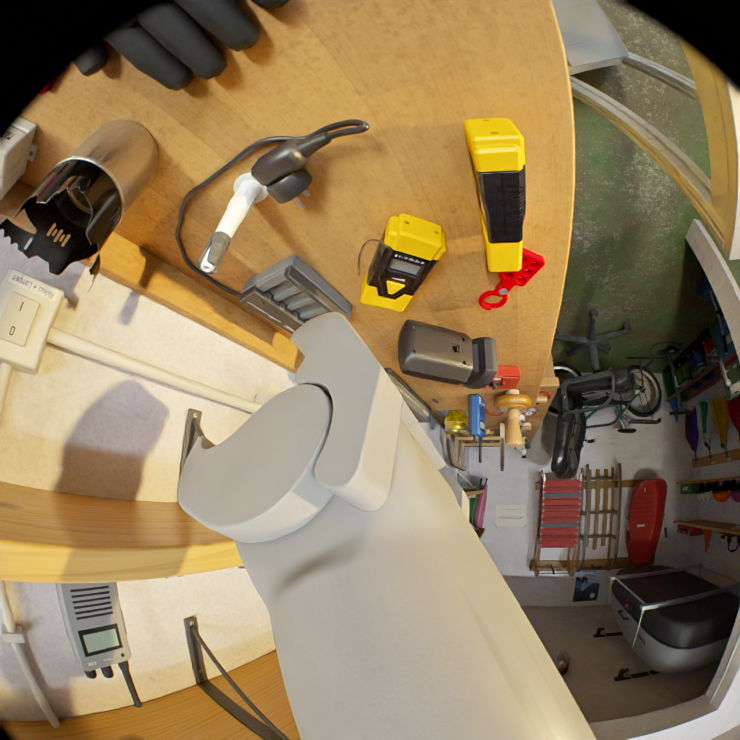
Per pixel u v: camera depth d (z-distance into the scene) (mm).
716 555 1137
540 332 399
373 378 63
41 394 127
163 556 126
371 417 56
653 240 752
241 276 300
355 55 61
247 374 419
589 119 359
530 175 149
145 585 229
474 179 168
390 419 63
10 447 90
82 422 179
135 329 235
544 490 2130
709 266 527
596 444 2273
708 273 553
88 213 96
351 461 51
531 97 78
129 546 107
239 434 81
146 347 253
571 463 1682
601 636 1368
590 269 1126
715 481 1241
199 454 93
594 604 1949
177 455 303
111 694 115
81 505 139
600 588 1966
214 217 197
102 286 179
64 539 72
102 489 199
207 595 315
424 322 416
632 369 1980
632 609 1096
